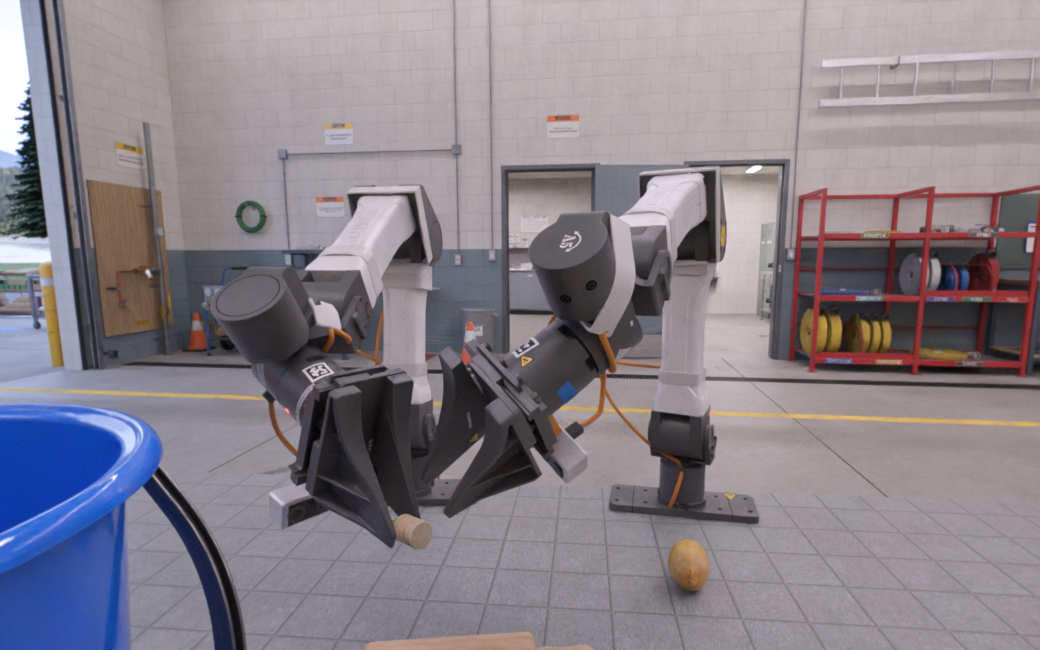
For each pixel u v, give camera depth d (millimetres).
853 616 529
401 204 665
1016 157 5361
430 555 639
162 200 6311
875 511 749
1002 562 623
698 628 512
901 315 5698
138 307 5984
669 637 500
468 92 5955
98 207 5493
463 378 396
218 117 6363
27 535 163
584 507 762
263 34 6159
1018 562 623
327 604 548
